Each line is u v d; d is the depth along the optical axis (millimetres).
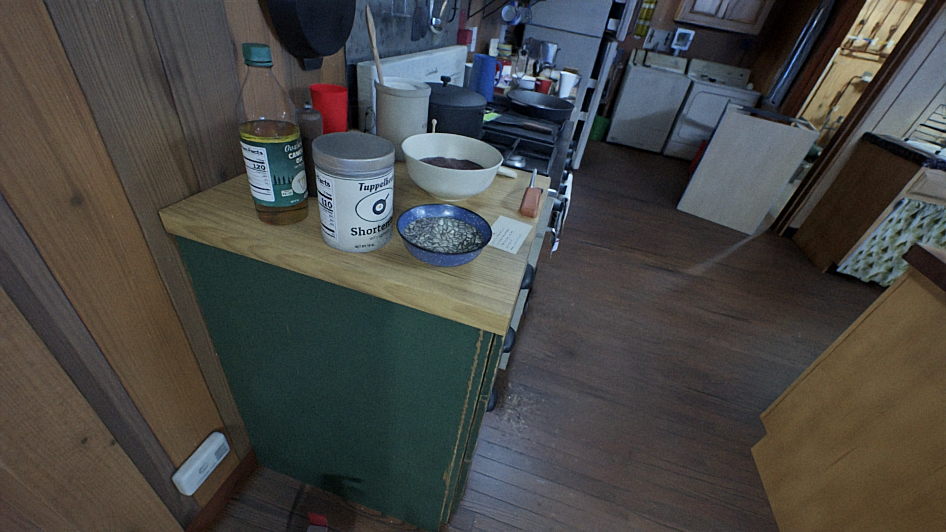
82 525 652
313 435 960
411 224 665
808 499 1167
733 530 1219
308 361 786
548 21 2936
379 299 631
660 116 4525
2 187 457
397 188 851
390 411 805
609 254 2546
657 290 2280
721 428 1535
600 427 1453
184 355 784
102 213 568
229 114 732
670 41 4731
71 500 622
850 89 4548
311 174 733
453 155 930
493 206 851
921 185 2297
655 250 2691
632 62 4731
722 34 4601
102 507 679
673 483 1316
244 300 733
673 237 2909
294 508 1084
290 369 822
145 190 619
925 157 2231
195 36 629
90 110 522
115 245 597
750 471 1399
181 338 766
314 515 859
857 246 2585
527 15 2619
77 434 602
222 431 964
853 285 2719
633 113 4584
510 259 685
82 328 584
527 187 918
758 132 2860
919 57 2458
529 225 802
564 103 1746
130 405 697
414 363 697
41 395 540
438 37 1607
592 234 2743
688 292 2314
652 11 4387
